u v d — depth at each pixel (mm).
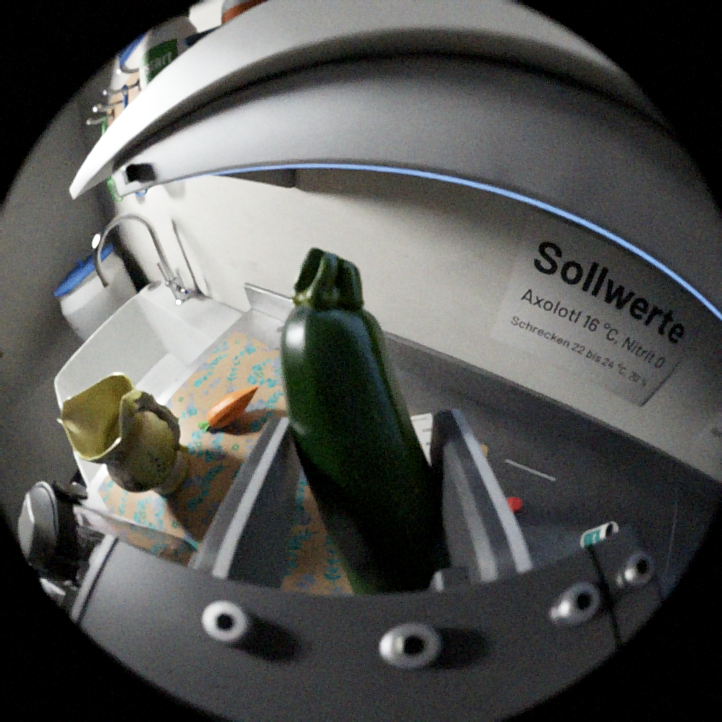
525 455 387
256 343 573
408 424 81
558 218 218
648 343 219
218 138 66
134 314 866
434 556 68
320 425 72
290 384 77
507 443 405
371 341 76
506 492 353
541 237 241
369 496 69
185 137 71
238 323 620
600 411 332
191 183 460
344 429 71
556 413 374
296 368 75
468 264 321
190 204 514
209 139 68
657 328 200
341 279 80
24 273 564
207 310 730
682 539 177
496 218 261
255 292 595
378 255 385
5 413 548
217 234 542
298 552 315
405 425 79
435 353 443
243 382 508
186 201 513
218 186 433
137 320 886
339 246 408
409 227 328
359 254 400
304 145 58
